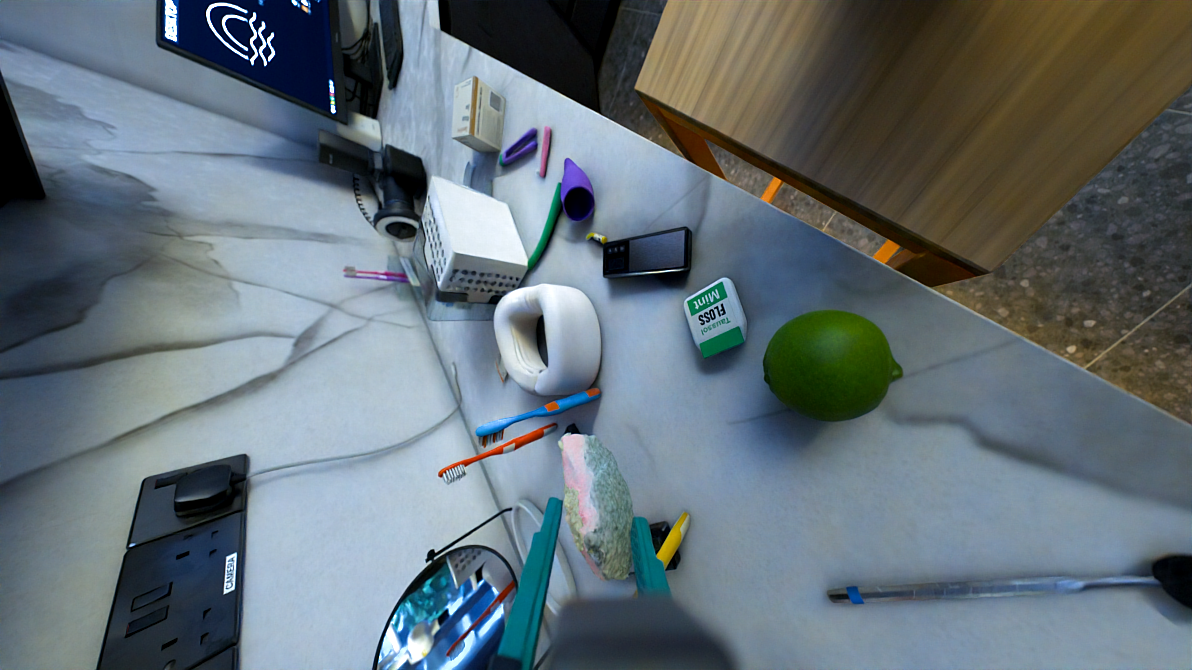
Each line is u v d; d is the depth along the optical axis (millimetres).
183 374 451
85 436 356
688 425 280
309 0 963
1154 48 145
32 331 399
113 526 320
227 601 318
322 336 622
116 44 878
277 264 700
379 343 685
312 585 363
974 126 183
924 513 175
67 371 389
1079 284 616
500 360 492
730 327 233
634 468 326
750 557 245
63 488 322
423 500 494
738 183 1073
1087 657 140
